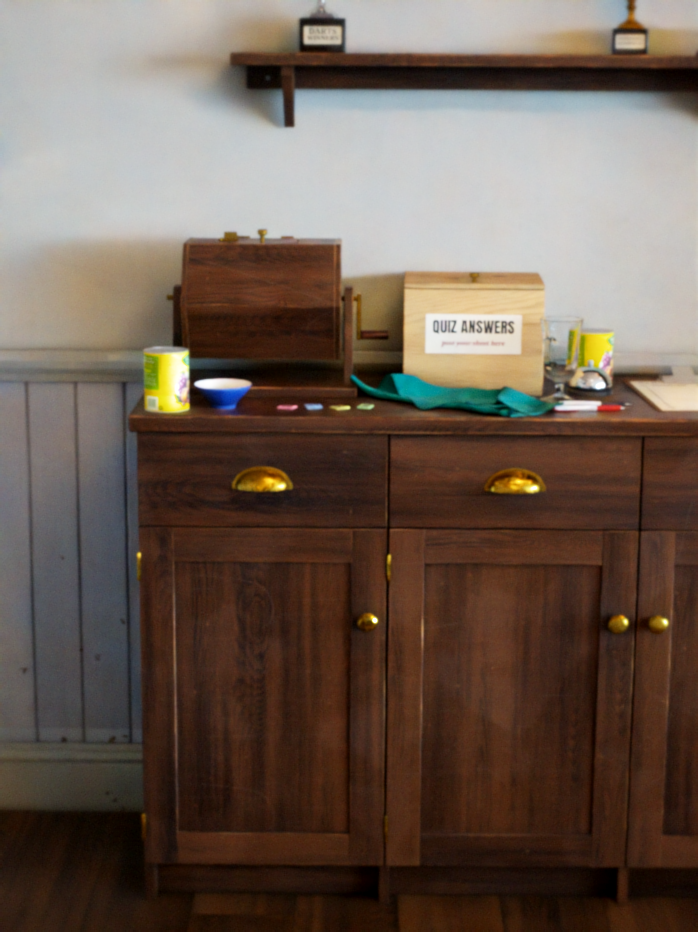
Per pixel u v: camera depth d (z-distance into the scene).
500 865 3.296
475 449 3.139
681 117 3.460
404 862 3.296
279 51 3.443
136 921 3.257
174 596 3.206
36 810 3.742
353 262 3.524
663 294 3.530
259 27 3.435
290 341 3.285
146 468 3.152
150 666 3.225
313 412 3.144
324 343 3.287
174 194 3.501
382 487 3.154
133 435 3.599
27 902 3.327
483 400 3.227
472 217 3.503
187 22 3.434
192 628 3.218
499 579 3.194
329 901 3.341
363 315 3.545
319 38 3.308
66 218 3.512
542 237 3.510
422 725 3.251
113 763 3.724
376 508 3.162
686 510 3.157
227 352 3.304
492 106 3.460
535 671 3.228
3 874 3.443
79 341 3.561
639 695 3.226
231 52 3.445
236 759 3.268
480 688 3.235
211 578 3.199
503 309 3.287
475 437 3.134
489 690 3.236
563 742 3.254
